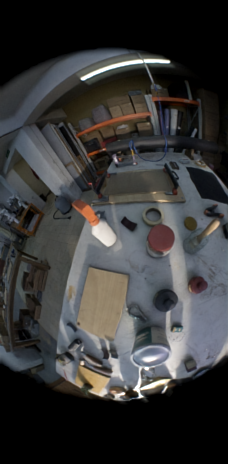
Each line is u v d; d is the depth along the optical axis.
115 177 0.677
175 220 0.375
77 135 1.426
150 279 0.294
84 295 0.322
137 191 0.514
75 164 1.724
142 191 0.501
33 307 1.019
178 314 0.166
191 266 0.248
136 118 1.162
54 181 1.720
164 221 0.395
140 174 0.600
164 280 0.270
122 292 0.290
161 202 0.454
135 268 0.339
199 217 0.324
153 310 0.218
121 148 0.769
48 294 1.180
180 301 0.195
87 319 0.250
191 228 0.310
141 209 0.477
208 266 0.207
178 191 0.427
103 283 0.333
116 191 0.575
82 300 0.310
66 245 1.649
